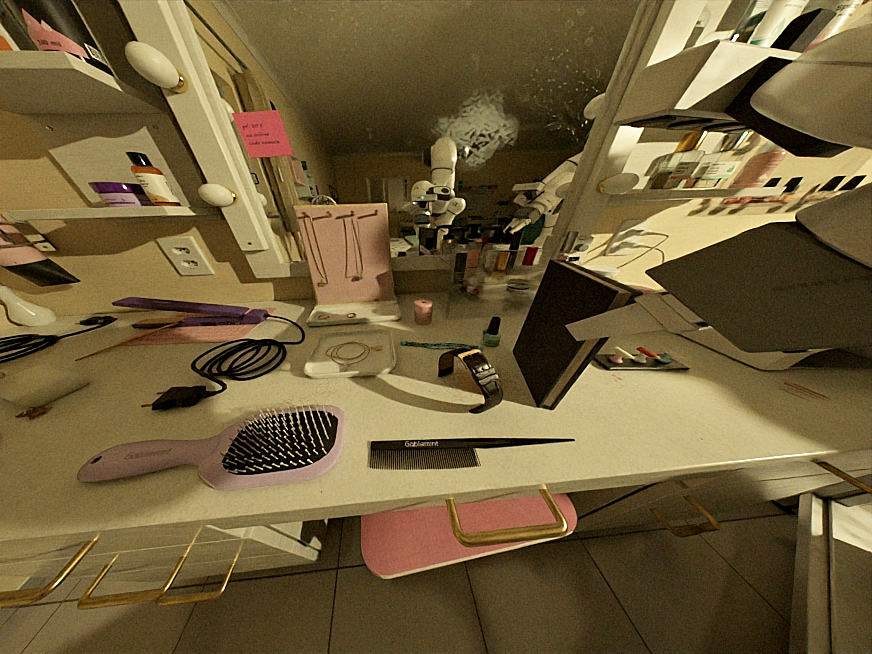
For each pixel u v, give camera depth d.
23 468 0.190
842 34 0.054
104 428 0.225
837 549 0.426
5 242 0.372
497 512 0.327
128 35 0.286
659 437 0.198
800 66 0.056
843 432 0.197
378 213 0.416
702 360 0.293
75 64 0.231
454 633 0.416
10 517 0.159
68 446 0.208
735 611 0.428
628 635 0.408
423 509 0.333
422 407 0.237
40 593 0.175
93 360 0.337
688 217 0.511
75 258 0.459
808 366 0.269
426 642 0.408
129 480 0.179
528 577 0.476
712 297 0.091
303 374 0.292
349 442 0.203
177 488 0.172
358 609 0.444
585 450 0.189
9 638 0.426
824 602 0.375
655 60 0.310
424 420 0.222
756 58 0.080
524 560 0.499
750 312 0.083
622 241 0.528
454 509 0.198
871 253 0.061
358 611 0.442
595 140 0.383
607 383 0.260
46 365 0.287
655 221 0.510
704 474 0.238
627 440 0.196
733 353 0.291
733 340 0.087
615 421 0.214
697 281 0.095
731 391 0.243
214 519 0.156
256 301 0.556
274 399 0.254
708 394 0.241
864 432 0.196
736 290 0.085
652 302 0.113
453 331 0.384
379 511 0.223
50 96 0.278
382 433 0.210
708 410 0.222
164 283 0.508
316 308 0.469
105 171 0.368
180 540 0.232
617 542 0.521
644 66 0.314
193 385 0.279
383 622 0.429
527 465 0.180
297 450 0.185
